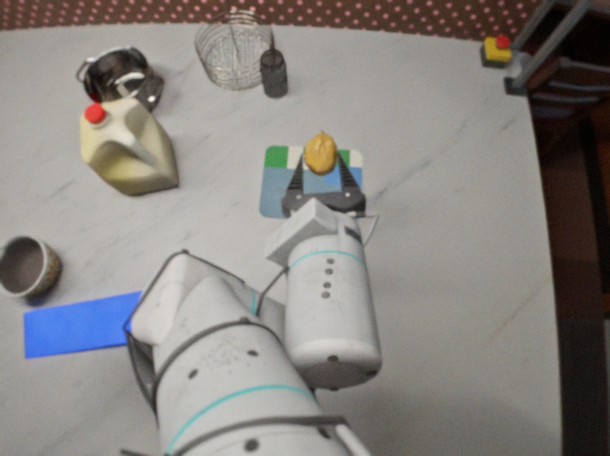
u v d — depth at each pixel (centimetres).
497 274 80.0
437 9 89.6
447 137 89.8
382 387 73.5
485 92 93.8
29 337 46.8
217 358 20.9
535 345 75.5
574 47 181.1
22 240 76.6
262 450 14.4
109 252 81.8
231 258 81.3
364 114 91.7
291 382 20.1
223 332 23.6
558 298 153.1
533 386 73.0
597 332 147.6
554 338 75.8
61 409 72.1
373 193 85.6
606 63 156.8
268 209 84.1
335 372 31.1
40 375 74.0
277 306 38.4
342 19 96.2
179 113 92.1
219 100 93.1
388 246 82.0
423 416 71.8
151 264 81.0
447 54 97.3
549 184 168.5
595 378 142.1
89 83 85.8
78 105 93.3
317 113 91.8
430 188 85.9
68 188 86.4
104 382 73.8
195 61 96.8
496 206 84.6
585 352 145.3
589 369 143.2
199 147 89.2
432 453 69.7
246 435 15.2
